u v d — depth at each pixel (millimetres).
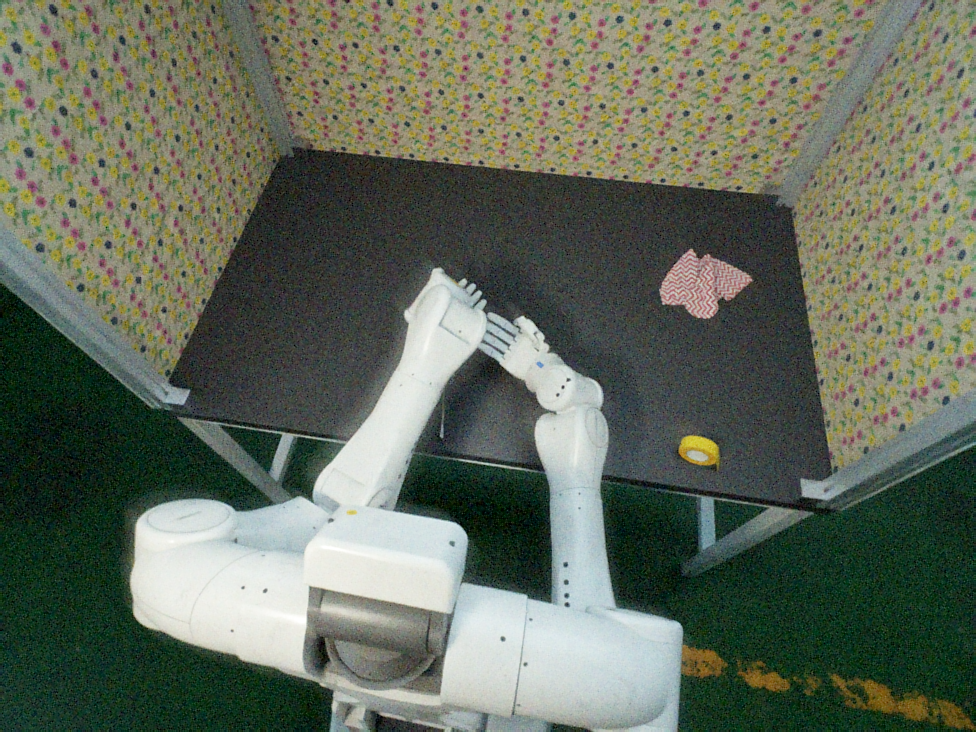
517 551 1766
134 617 1689
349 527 464
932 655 1605
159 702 1578
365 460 780
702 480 1044
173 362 1178
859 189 1088
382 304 1258
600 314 1235
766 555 1748
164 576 508
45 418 2025
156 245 1079
